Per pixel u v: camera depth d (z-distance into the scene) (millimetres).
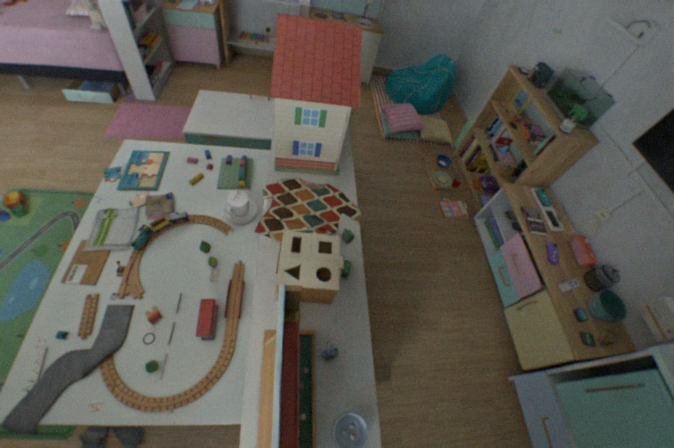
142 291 993
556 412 1286
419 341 1673
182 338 945
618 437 1023
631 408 993
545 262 1544
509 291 1736
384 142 2625
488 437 1441
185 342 940
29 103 2115
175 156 1370
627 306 1420
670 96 1266
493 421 1490
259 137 1714
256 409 699
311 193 1116
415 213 2220
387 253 1973
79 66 2072
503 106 2151
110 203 1166
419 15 2832
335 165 1166
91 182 1836
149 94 2331
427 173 2502
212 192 1296
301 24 895
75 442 1117
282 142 1045
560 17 1891
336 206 1105
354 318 881
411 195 2318
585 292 1480
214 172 1361
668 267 1253
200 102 1796
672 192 1170
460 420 1467
